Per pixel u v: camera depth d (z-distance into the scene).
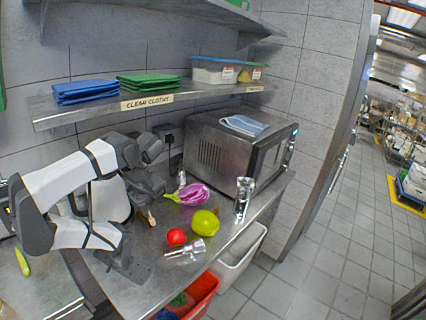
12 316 0.238
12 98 0.404
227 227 0.740
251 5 1.054
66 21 0.439
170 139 0.878
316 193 1.204
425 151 3.109
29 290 0.314
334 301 1.202
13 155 0.455
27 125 0.468
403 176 2.673
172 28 0.746
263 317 1.125
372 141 5.144
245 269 1.488
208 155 0.895
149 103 0.497
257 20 0.704
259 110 1.188
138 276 0.504
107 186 0.575
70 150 0.619
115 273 0.505
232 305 1.203
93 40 0.535
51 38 0.429
